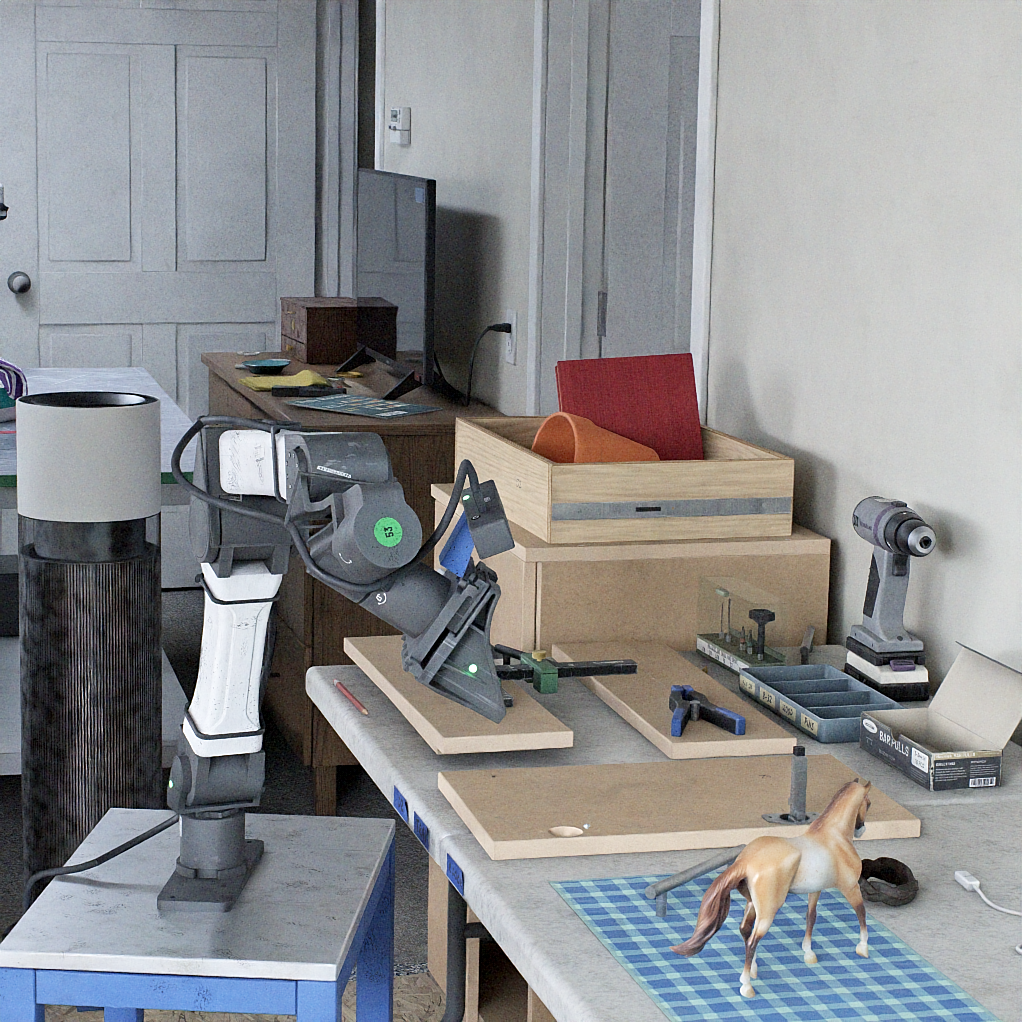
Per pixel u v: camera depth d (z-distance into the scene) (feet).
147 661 13.763
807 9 11.728
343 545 6.367
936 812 8.657
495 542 6.412
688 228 16.331
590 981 6.942
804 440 11.900
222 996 7.187
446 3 18.650
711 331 13.137
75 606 13.503
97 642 13.549
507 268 17.132
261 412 18.028
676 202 16.300
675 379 12.327
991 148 9.892
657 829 8.177
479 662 6.668
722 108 12.888
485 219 17.683
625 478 11.135
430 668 6.596
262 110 23.686
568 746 9.176
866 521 10.309
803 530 11.572
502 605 11.422
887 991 6.904
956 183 10.210
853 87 11.220
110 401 13.945
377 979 8.561
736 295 12.756
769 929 7.398
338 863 8.073
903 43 10.682
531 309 16.390
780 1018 6.682
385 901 8.512
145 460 13.569
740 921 7.464
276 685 17.689
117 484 13.452
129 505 13.516
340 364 19.923
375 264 18.943
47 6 22.931
